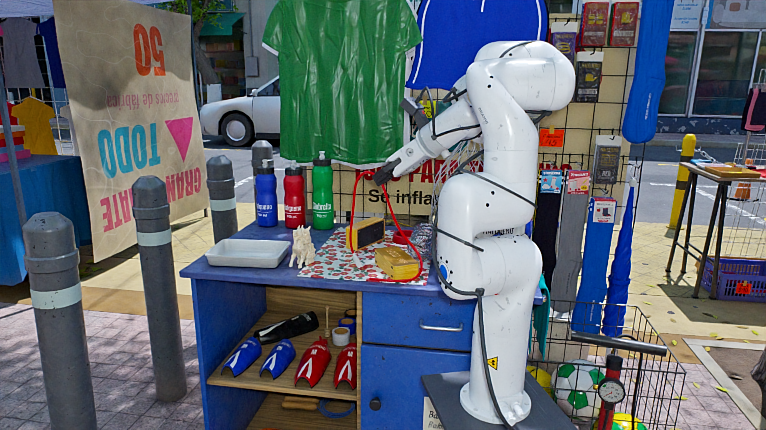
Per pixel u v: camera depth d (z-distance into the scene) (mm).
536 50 904
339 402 1942
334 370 1520
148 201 1864
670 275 3500
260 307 1866
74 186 3366
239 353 1547
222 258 1389
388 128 1919
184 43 4308
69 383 1449
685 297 3151
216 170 2369
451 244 789
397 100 1884
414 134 2101
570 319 2276
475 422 874
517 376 870
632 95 1820
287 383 1469
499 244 819
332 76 1894
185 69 4341
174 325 2026
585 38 1822
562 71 804
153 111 3878
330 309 1890
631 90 1845
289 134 1984
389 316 1319
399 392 1359
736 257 3522
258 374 1511
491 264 795
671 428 1948
